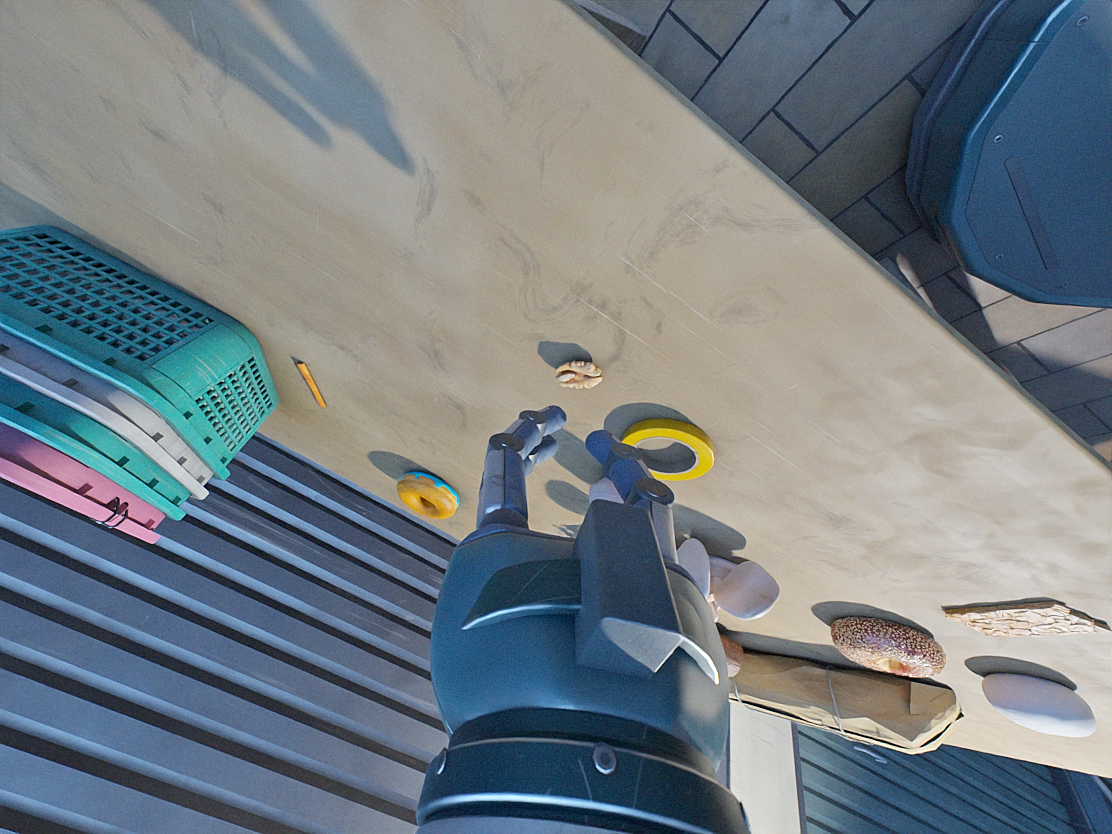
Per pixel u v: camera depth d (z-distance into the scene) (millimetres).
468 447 422
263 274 319
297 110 203
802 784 1123
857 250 167
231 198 267
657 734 62
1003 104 408
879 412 216
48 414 276
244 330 389
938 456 224
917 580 319
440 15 153
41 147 297
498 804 54
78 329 318
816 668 520
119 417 291
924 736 436
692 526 381
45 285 331
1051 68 381
